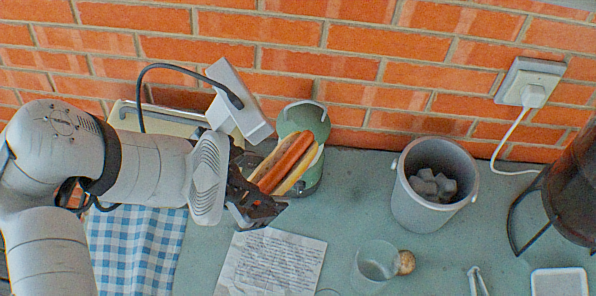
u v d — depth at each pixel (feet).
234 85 1.745
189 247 3.200
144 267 3.021
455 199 3.336
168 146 1.748
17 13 2.963
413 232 3.347
